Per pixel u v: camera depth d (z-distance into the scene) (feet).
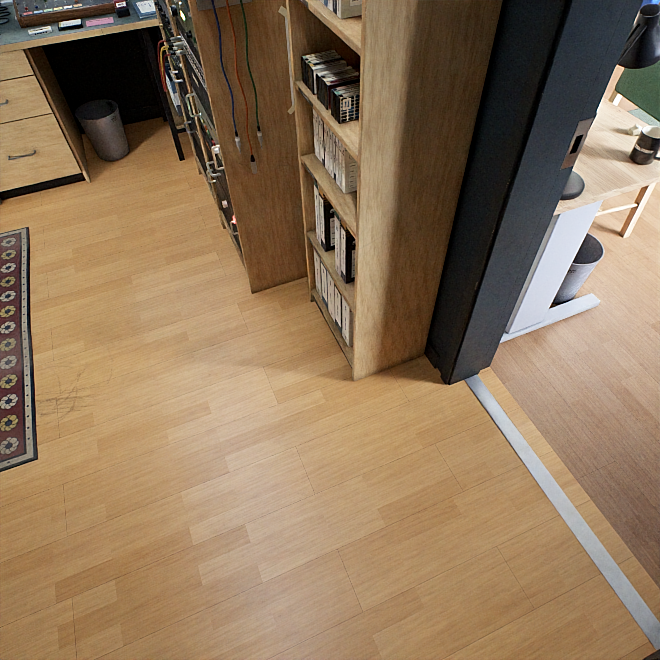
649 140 5.029
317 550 5.159
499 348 6.753
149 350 6.865
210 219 8.655
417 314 5.874
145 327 7.130
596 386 6.339
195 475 5.705
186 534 5.291
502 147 3.963
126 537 5.285
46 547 5.239
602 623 4.690
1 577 5.062
